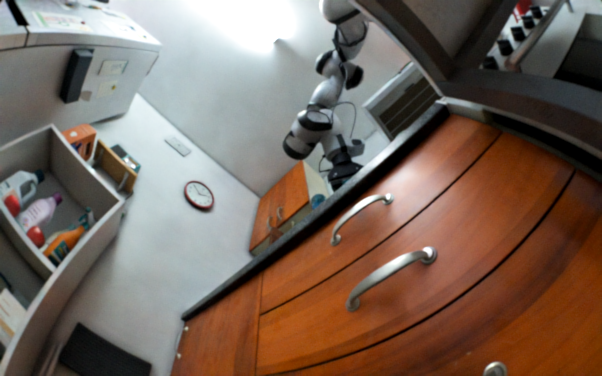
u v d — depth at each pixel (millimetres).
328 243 391
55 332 224
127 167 806
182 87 1448
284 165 1895
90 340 314
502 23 162
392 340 181
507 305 108
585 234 60
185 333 621
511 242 138
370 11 212
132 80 914
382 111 1035
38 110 319
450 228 215
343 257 336
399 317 195
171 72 1364
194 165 1535
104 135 887
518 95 119
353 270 300
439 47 206
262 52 1381
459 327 135
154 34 1150
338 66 713
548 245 97
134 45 693
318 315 287
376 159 402
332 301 288
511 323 94
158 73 1345
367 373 169
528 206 136
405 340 170
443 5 192
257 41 1330
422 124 347
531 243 116
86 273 461
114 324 448
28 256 220
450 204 234
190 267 940
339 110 1663
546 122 100
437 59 216
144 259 748
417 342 158
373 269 273
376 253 288
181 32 1196
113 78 726
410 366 143
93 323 378
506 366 72
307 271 381
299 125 563
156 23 1099
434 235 229
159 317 628
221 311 529
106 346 351
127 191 866
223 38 1284
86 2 691
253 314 409
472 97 206
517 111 137
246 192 1920
